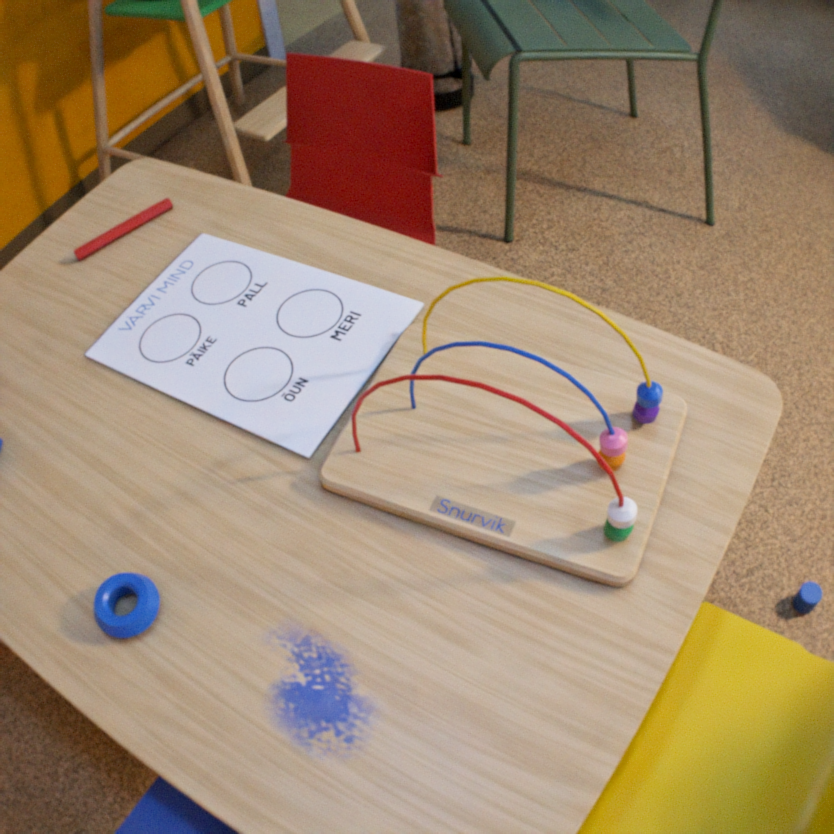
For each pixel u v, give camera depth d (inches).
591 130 74.72
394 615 24.90
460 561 25.87
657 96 78.51
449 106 77.49
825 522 47.52
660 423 27.71
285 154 75.67
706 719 29.48
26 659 24.47
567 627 24.18
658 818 27.12
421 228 47.04
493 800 21.07
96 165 72.77
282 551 26.56
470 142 74.11
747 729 29.04
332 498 27.67
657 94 78.77
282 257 35.35
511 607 24.76
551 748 21.88
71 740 42.49
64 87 64.69
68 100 65.87
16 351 33.44
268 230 36.61
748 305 59.33
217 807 21.33
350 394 30.09
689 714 29.67
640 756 28.79
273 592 25.66
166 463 29.07
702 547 25.36
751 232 64.49
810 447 51.07
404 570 25.83
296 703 23.30
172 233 37.23
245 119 57.88
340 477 27.40
